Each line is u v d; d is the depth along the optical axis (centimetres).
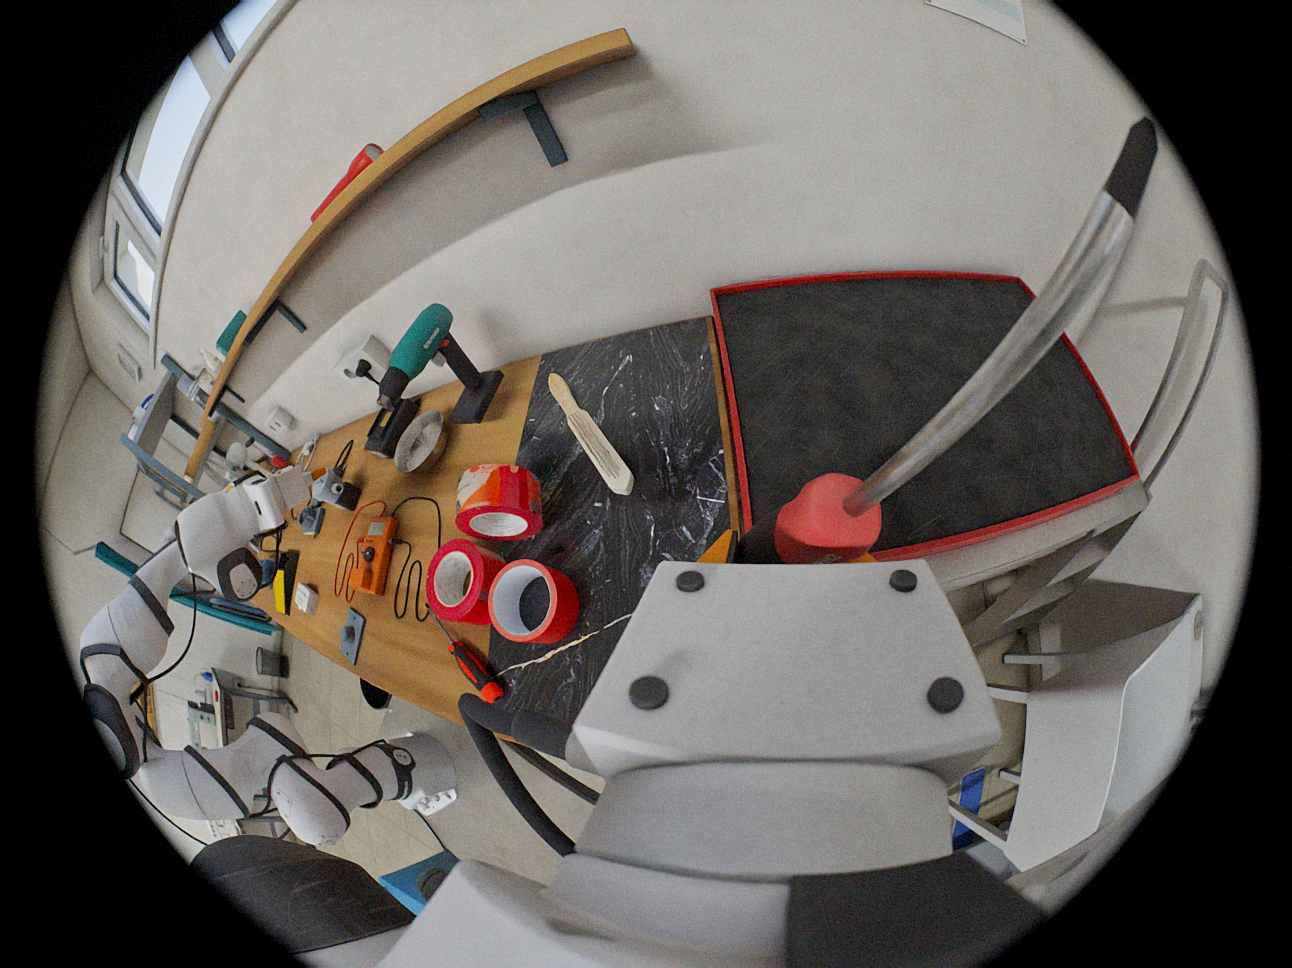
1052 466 24.9
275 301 44.5
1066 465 23.9
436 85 22.3
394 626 48.2
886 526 30.7
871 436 35.7
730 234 47.1
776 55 21.2
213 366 44.9
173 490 67.4
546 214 44.0
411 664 43.8
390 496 64.3
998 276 39.1
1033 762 22.4
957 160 26.0
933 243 40.8
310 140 21.0
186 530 16.6
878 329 42.4
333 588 57.5
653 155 36.3
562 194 41.2
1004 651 72.1
